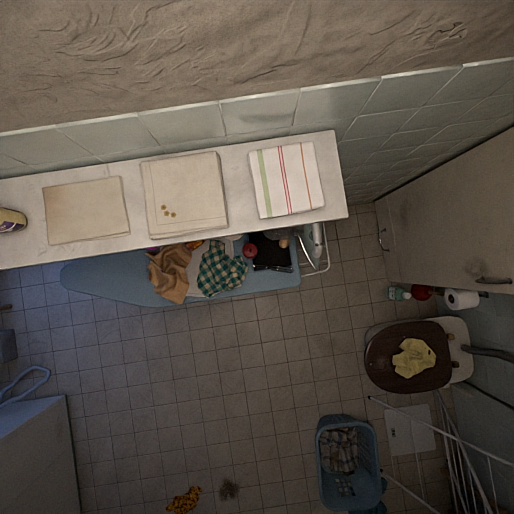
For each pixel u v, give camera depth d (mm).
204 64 498
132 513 2145
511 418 1653
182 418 2164
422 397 2167
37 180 793
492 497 1909
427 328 1740
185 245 1338
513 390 1609
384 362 1733
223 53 479
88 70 472
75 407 2167
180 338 2181
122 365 2176
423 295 2109
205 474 2152
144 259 1338
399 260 1875
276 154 768
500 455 1780
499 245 1103
